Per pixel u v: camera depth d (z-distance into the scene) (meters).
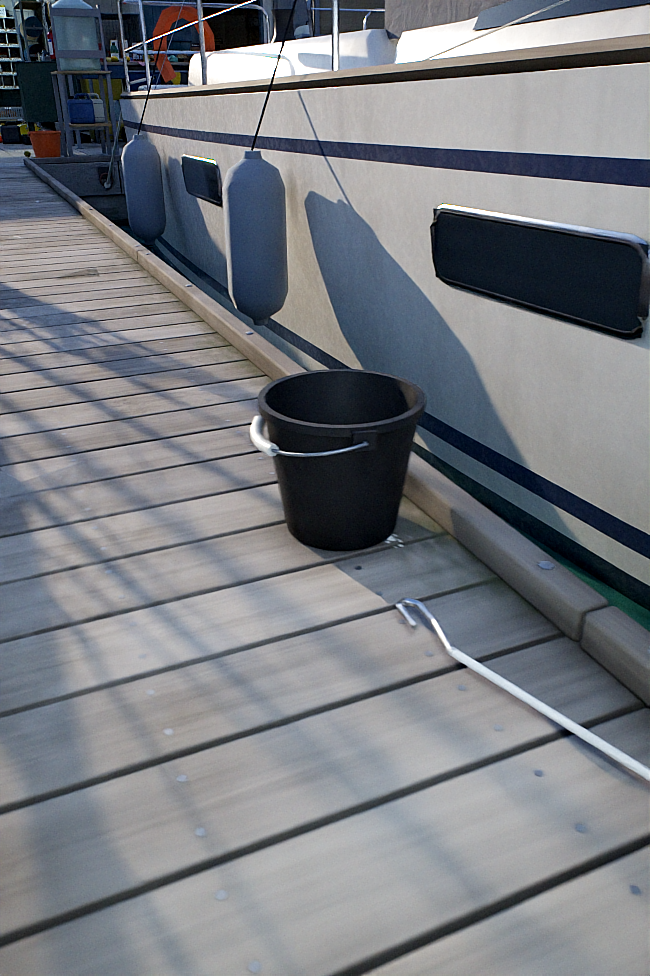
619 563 1.874
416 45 3.051
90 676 0.851
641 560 1.797
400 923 0.596
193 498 1.225
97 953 0.578
